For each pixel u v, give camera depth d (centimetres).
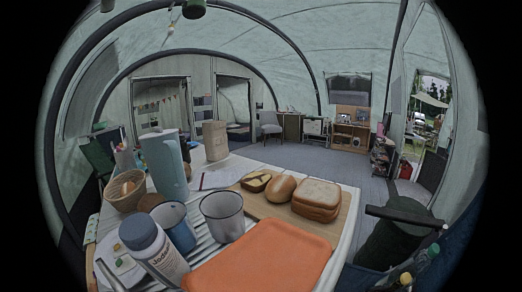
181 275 11.5
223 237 21.5
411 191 108.1
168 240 12.3
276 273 11.5
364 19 84.2
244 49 228.2
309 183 32.0
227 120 556.2
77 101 34.7
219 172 52.0
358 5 64.4
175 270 10.9
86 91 44.0
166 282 9.5
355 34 122.6
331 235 21.1
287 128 364.8
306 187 30.4
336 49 177.4
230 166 58.5
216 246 21.4
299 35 167.7
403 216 23.6
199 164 60.9
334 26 121.5
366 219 94.4
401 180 138.0
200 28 125.2
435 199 33.1
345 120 273.3
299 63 260.2
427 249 8.0
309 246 14.8
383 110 235.7
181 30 111.5
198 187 41.4
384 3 41.2
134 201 26.4
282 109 429.8
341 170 196.1
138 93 263.0
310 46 192.6
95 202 76.6
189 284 8.8
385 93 206.9
